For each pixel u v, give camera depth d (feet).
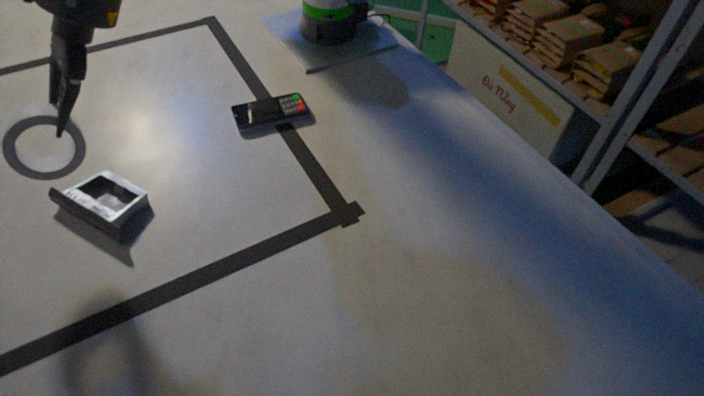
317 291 2.517
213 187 2.950
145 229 2.719
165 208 2.825
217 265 2.588
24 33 3.957
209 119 3.359
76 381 2.151
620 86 4.942
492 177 3.129
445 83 3.779
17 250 2.583
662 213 5.829
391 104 3.571
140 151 3.121
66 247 2.612
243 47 3.967
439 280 2.599
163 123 3.309
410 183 3.056
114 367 2.202
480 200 2.992
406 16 9.409
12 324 2.308
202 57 3.845
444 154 3.248
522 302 2.536
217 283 2.517
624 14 6.285
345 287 2.542
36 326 2.309
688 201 5.985
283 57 3.900
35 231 2.670
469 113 3.550
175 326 2.349
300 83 3.683
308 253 2.670
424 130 3.398
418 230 2.814
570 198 3.043
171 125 3.299
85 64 2.042
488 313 2.484
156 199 2.866
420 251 2.717
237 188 2.955
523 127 6.245
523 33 5.584
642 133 4.679
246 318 2.397
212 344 2.300
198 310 2.412
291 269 2.597
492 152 3.285
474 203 2.974
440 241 2.770
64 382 2.144
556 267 2.692
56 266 2.532
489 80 6.502
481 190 3.048
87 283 2.476
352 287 2.544
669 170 4.458
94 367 2.196
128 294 2.448
